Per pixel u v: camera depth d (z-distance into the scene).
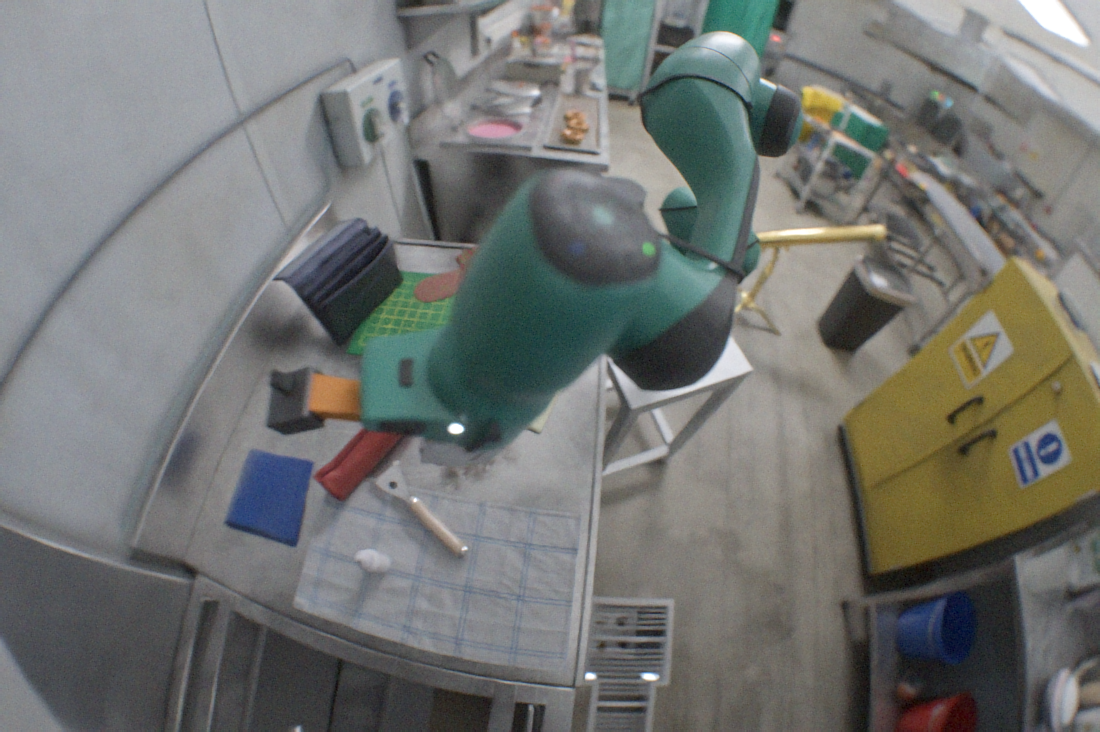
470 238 1.560
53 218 0.200
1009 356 0.651
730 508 1.396
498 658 0.414
